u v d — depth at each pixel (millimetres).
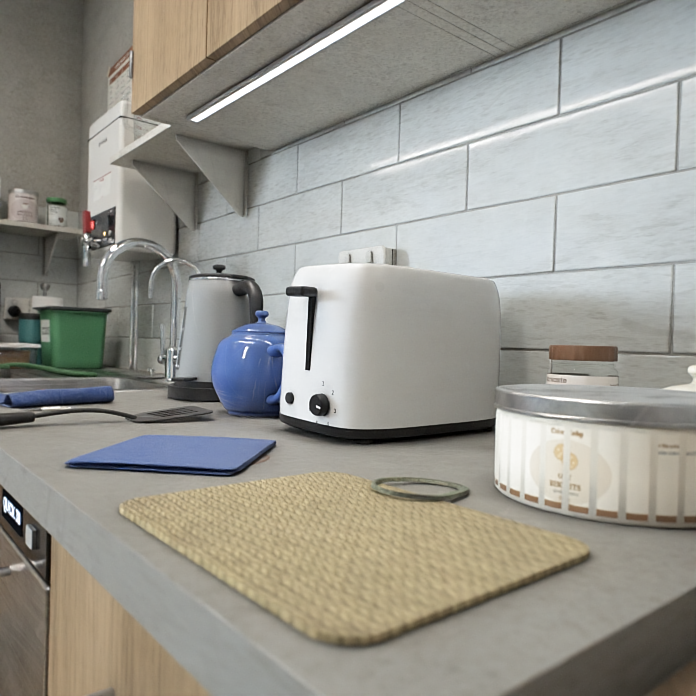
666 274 696
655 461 366
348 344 634
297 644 214
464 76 932
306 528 335
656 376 703
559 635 226
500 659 208
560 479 390
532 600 257
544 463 398
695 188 674
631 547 330
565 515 389
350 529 336
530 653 213
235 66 929
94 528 351
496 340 763
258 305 1008
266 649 210
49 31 2382
